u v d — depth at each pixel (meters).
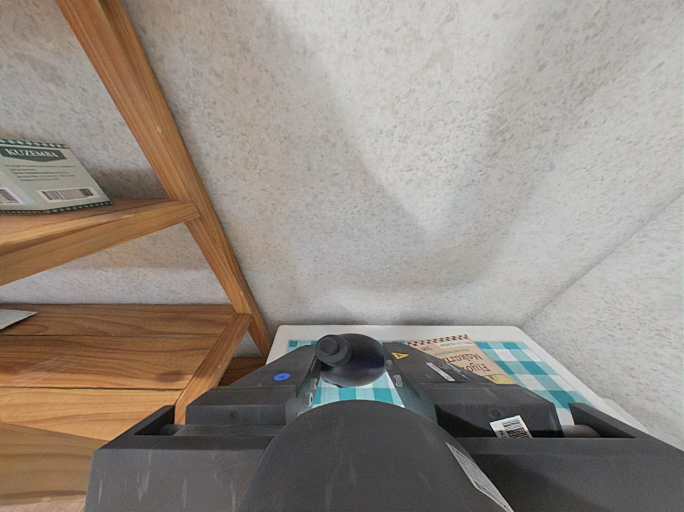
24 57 0.187
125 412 0.243
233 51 0.181
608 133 0.218
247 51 0.181
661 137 0.220
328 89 0.198
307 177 0.256
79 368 0.299
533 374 0.320
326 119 0.214
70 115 0.216
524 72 0.187
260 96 0.202
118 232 0.159
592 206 0.275
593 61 0.181
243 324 0.381
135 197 0.279
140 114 0.187
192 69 0.190
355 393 0.297
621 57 0.179
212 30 0.173
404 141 0.227
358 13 0.165
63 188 0.181
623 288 0.316
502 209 0.281
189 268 0.373
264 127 0.220
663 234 0.278
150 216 0.187
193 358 0.313
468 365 0.293
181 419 0.236
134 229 0.172
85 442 0.135
